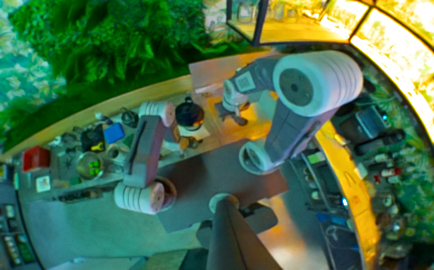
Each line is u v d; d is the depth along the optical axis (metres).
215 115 1.489
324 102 0.137
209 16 0.865
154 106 0.424
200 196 0.476
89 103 0.975
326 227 1.343
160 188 0.394
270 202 1.673
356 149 1.010
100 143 1.064
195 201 0.469
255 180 0.494
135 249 1.411
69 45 0.624
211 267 0.072
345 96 0.140
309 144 1.305
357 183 0.935
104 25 0.623
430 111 0.452
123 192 0.334
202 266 0.964
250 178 0.497
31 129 0.893
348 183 0.939
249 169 0.507
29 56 0.515
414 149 0.605
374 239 0.698
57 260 1.121
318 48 1.218
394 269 0.382
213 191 0.482
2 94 0.569
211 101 1.286
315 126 0.196
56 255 1.166
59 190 0.914
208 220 0.462
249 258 0.071
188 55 1.119
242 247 0.090
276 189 0.480
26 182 0.989
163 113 0.419
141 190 0.342
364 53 0.614
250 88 0.297
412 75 0.515
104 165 1.015
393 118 0.809
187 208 0.460
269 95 1.292
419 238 0.457
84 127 1.143
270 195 0.473
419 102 0.472
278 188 0.482
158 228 1.549
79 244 1.344
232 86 0.368
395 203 0.812
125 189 0.339
